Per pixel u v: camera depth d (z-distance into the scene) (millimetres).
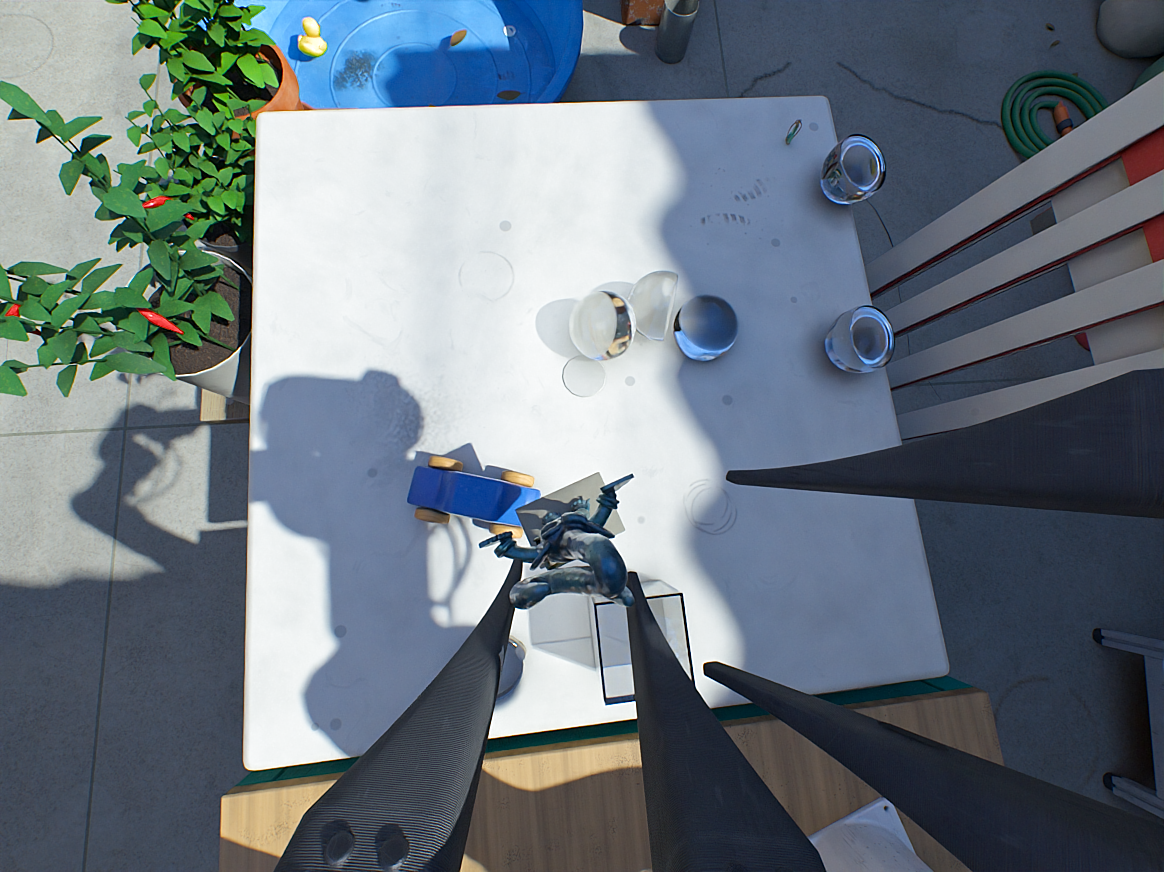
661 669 116
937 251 516
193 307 460
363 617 420
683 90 1372
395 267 479
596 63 1367
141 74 1267
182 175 554
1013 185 443
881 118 1400
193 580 1060
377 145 501
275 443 441
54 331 447
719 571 447
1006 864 83
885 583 456
